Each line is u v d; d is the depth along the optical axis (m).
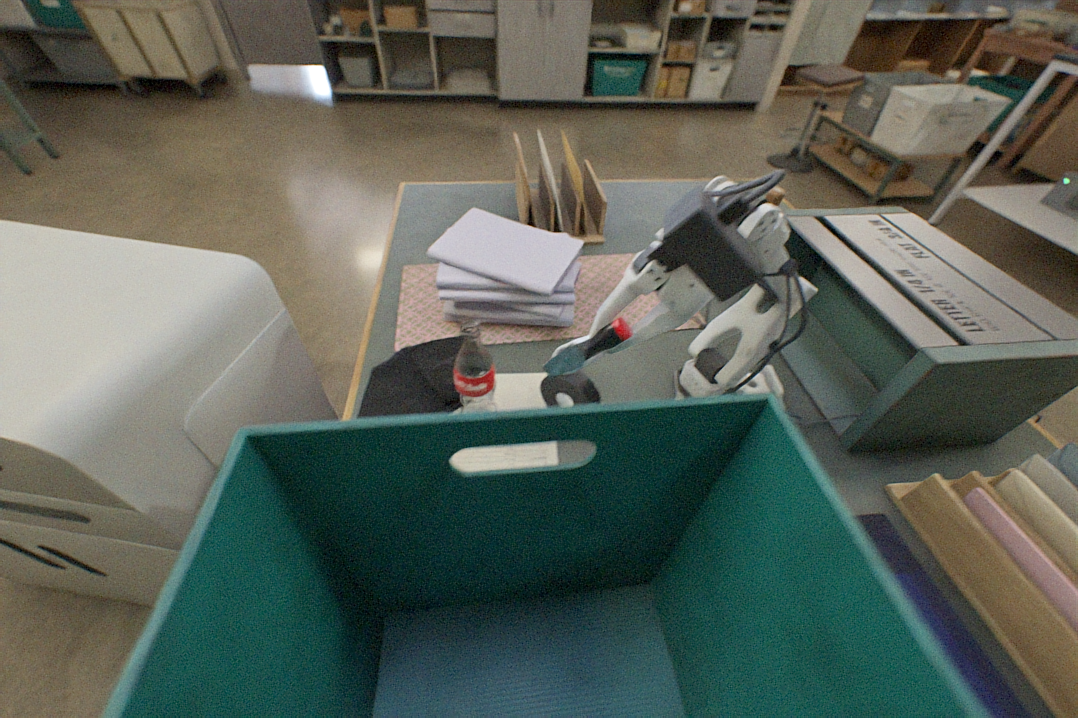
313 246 2.353
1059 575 0.406
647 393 0.667
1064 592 0.403
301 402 0.907
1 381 0.540
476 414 0.270
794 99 4.658
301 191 2.788
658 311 0.394
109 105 3.668
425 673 0.409
